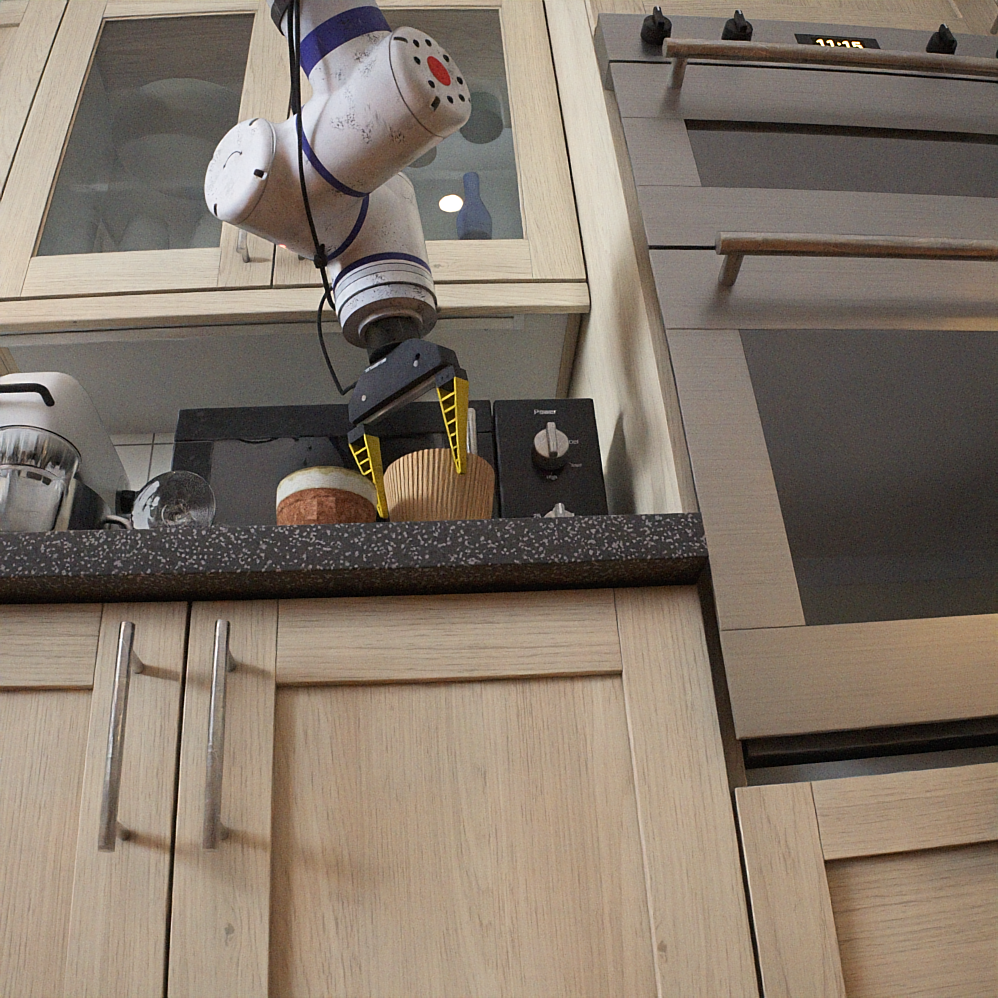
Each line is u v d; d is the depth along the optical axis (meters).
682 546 0.794
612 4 1.234
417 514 0.891
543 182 1.409
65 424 1.106
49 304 1.267
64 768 0.726
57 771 0.724
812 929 0.685
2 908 0.670
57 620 0.778
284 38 1.563
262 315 1.278
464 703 0.770
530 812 0.730
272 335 1.357
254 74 1.513
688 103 1.096
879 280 0.972
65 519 1.034
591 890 0.702
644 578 0.816
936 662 0.767
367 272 0.959
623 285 1.097
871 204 1.029
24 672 0.754
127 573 0.759
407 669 0.774
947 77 1.162
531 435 1.098
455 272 1.314
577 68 1.340
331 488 0.849
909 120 1.109
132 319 1.264
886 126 1.100
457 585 0.805
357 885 0.696
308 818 0.719
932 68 1.085
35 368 1.393
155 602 0.791
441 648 0.784
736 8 1.248
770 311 0.942
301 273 1.302
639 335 1.027
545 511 1.051
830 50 1.071
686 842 0.715
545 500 1.058
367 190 0.897
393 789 0.734
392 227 0.981
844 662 0.764
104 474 1.217
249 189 0.870
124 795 0.711
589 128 1.268
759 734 0.732
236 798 0.715
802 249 0.912
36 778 0.720
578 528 0.798
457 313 1.302
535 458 1.073
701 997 0.659
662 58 1.138
